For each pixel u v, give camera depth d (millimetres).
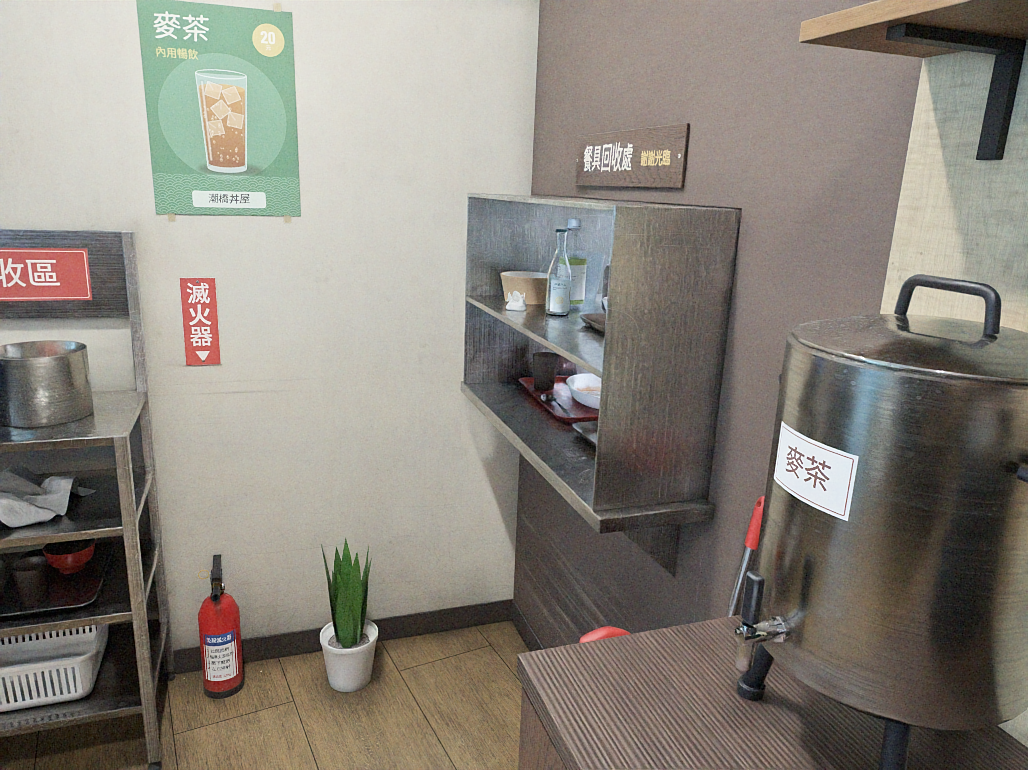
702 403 1346
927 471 600
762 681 865
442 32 2021
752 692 863
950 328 660
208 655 2109
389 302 2165
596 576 1905
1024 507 594
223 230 1969
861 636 655
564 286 1771
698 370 1325
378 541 2350
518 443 1700
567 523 2073
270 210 1992
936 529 608
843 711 855
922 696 644
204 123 1888
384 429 2260
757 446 1257
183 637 2221
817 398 661
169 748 1951
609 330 1245
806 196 1117
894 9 707
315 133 1982
